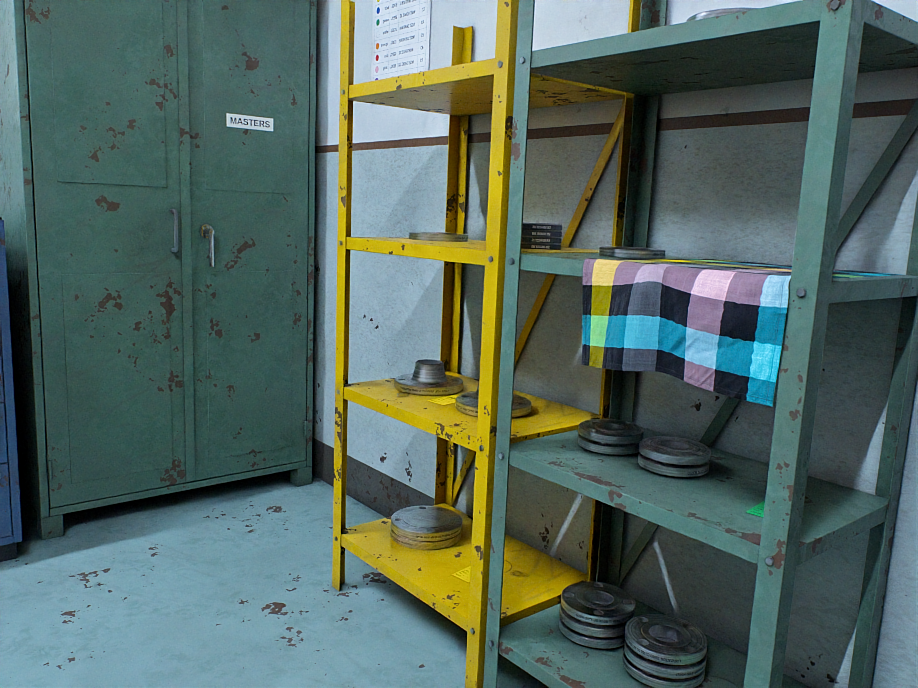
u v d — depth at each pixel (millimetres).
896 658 1344
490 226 1492
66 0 2117
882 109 1295
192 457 2549
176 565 2179
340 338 1961
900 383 1293
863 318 1344
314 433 2924
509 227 1451
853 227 1345
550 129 1877
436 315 2284
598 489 1334
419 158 2290
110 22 2194
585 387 1853
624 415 1751
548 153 1888
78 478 2335
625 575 1789
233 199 2503
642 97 1638
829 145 984
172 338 2450
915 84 1253
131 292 2347
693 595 1660
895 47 1111
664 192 1639
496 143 1461
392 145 2391
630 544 1783
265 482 2860
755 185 1479
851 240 1350
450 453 2261
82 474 2341
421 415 1733
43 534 2299
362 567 2214
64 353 2256
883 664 1362
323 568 2198
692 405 1625
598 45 1261
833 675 1434
